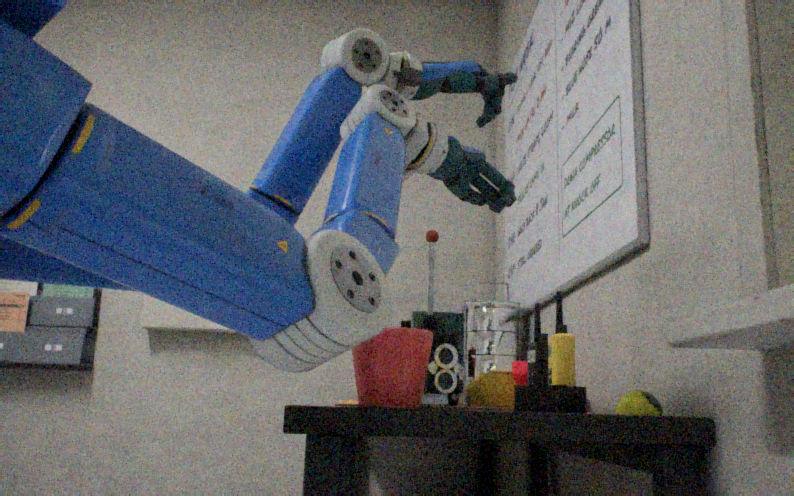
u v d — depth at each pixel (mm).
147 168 433
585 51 1356
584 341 1329
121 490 2159
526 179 1861
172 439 2200
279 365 556
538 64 1771
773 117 732
